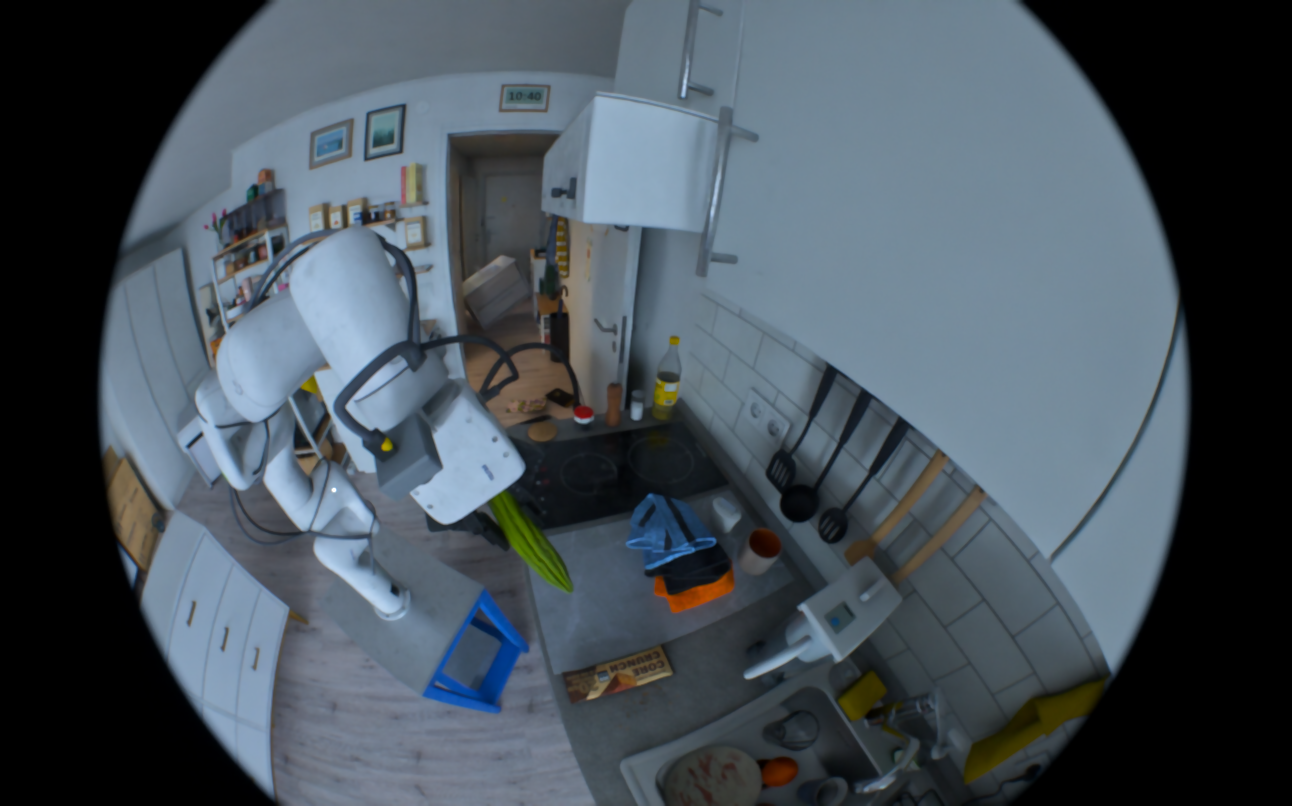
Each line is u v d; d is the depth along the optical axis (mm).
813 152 183
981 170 78
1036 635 123
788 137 198
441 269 1523
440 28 480
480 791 464
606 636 483
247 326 96
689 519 660
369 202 1125
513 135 2465
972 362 116
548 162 502
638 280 1388
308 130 657
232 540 767
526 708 842
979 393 114
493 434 238
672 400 1017
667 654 465
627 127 232
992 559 244
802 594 572
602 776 262
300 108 506
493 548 1464
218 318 1108
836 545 553
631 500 761
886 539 441
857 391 497
